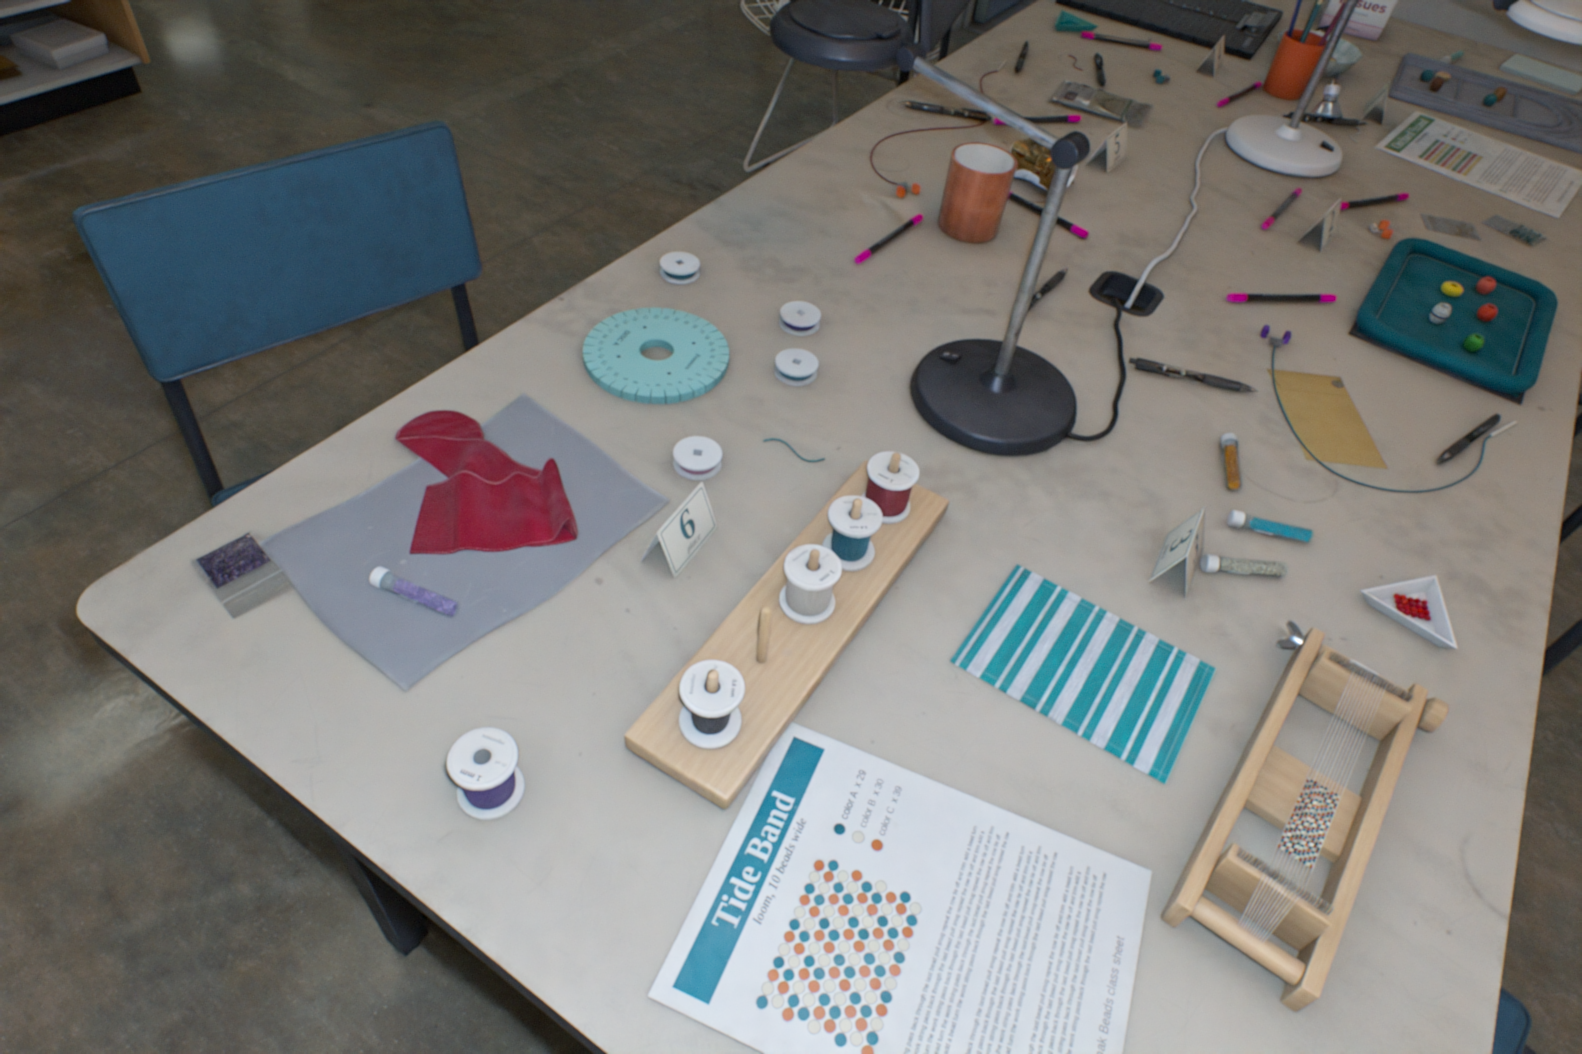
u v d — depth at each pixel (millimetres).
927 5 1884
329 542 812
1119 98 1590
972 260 1218
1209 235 1321
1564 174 1568
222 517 822
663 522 868
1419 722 777
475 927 617
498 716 720
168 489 1804
